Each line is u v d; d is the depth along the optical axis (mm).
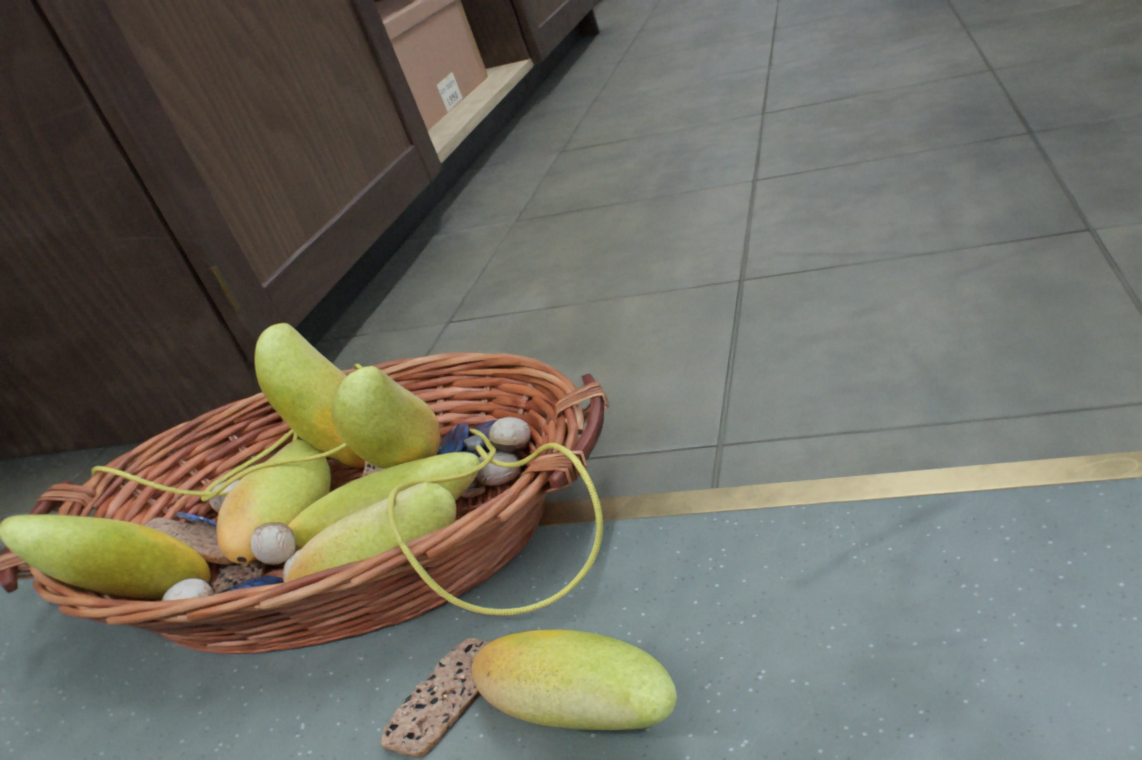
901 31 1912
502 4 2022
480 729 623
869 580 654
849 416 825
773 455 803
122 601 696
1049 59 1537
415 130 1450
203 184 973
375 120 1355
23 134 908
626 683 534
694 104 1813
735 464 805
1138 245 957
